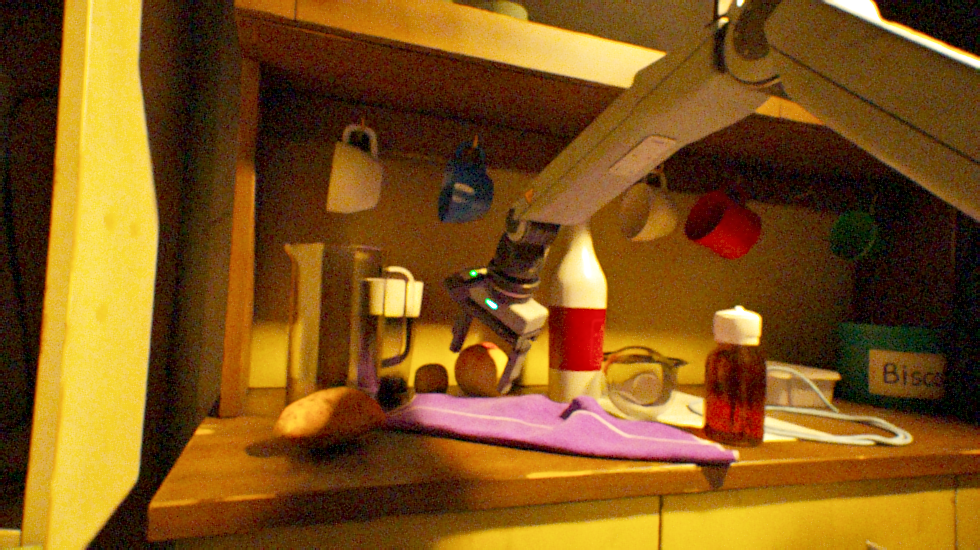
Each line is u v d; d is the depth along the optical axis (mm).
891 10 869
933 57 293
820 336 1141
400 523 436
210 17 790
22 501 440
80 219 410
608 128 520
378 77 656
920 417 842
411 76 647
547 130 828
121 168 496
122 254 515
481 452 524
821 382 1140
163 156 648
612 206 981
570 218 633
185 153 777
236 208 614
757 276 1089
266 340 787
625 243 989
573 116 758
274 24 539
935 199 1043
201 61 785
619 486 494
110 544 548
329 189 755
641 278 1000
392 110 764
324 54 600
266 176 790
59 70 719
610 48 645
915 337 903
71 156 403
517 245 674
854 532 598
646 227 838
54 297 398
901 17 888
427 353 865
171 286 735
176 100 699
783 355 1108
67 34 404
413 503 431
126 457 579
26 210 705
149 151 586
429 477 447
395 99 728
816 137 803
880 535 610
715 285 1055
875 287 1134
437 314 871
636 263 997
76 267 408
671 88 451
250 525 393
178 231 757
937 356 906
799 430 697
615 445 550
